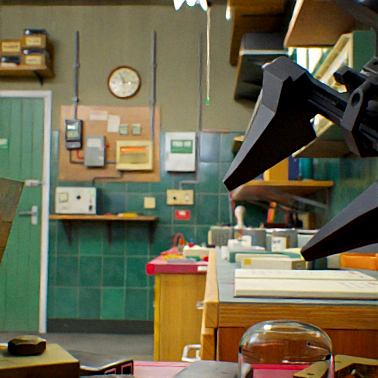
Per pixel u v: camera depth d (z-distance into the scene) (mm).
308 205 2911
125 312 5218
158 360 2279
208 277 1049
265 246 1811
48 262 5266
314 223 2708
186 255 2527
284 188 2416
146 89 5312
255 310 729
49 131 5309
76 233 5270
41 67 5051
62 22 5372
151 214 5253
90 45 5351
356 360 591
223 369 546
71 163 5285
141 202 5262
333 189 2311
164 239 5238
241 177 403
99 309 5228
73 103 5330
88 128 5295
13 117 5344
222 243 3504
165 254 2784
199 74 5278
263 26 4255
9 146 5331
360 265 1300
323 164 2537
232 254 1362
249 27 4281
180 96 5297
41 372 381
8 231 511
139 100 5309
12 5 5397
